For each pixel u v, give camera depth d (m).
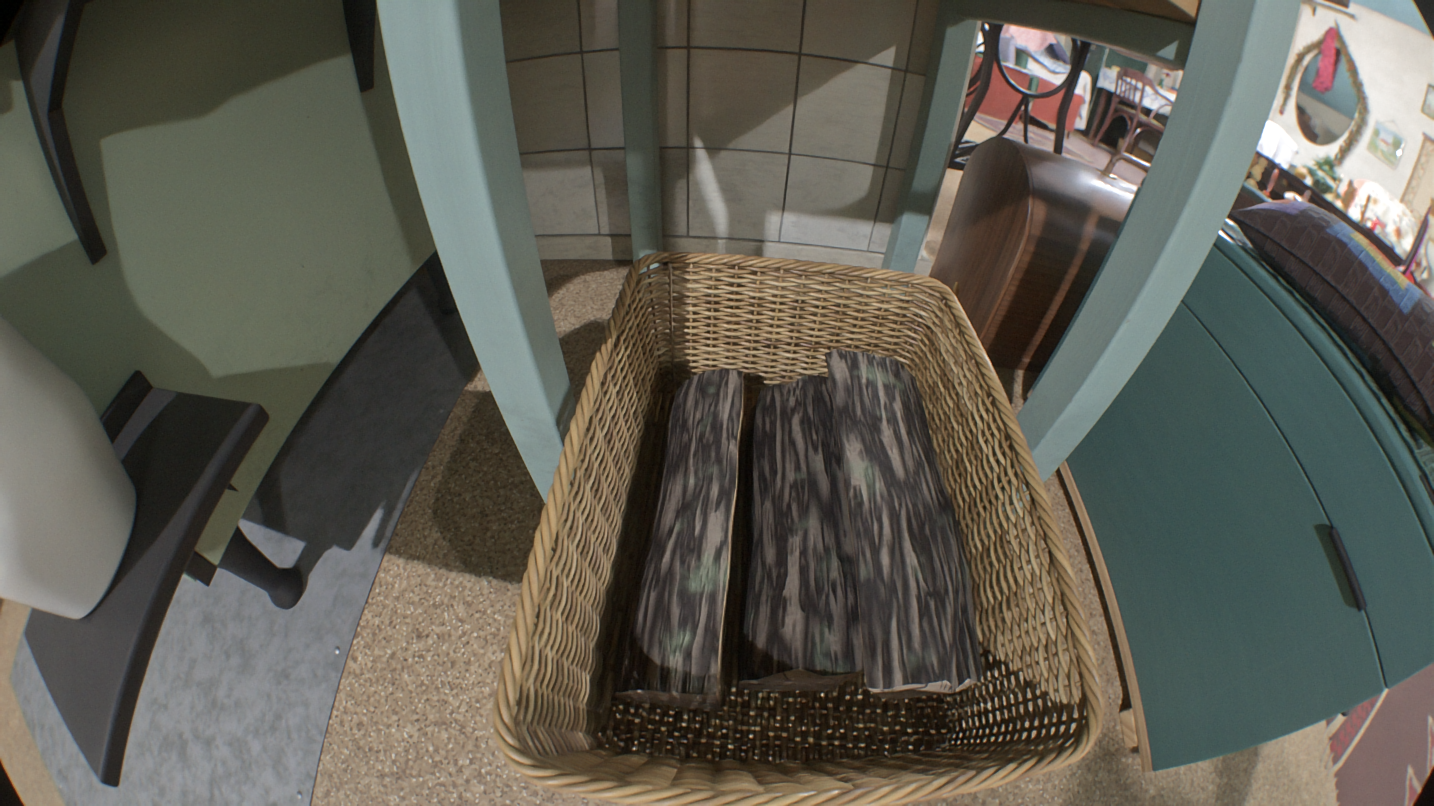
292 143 0.255
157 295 0.155
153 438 0.127
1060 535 0.235
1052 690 0.198
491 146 0.178
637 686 0.263
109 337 0.117
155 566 0.086
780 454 0.397
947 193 1.107
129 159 0.102
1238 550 0.190
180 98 0.125
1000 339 0.567
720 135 0.589
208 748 0.180
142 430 0.129
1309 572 0.119
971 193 0.586
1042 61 2.342
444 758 0.257
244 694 0.236
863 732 0.290
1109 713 0.272
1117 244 0.207
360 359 0.568
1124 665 0.284
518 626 0.197
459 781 0.247
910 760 0.241
